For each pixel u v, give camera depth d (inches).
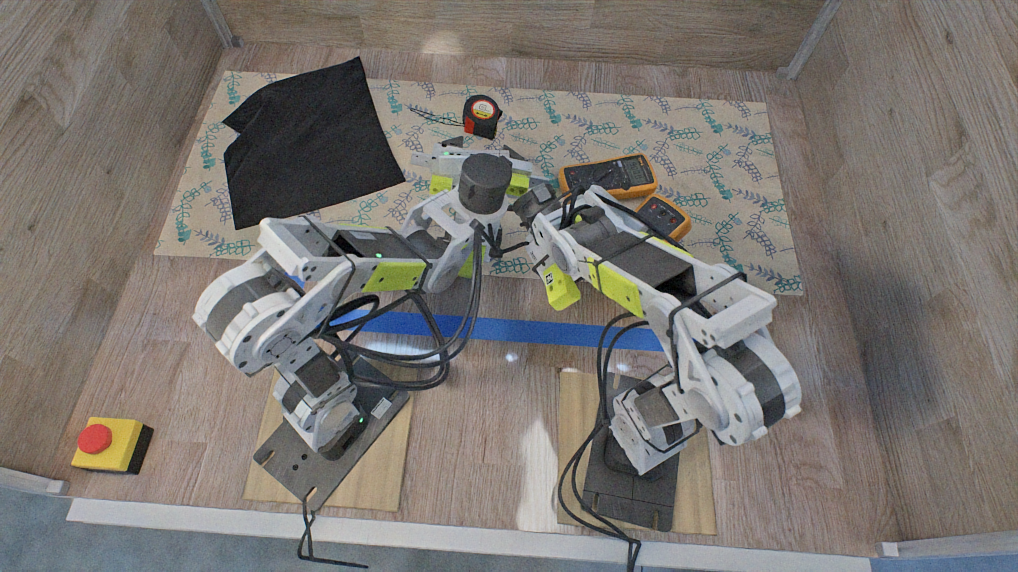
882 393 34.79
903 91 34.68
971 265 28.66
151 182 41.22
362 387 35.27
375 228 26.10
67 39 32.88
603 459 33.44
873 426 35.27
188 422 34.97
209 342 37.37
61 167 33.05
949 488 29.13
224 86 47.73
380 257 23.90
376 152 44.54
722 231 41.64
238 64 48.96
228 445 34.37
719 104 47.34
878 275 35.91
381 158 44.22
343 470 33.01
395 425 34.62
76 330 35.01
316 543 58.97
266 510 32.73
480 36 47.94
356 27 48.00
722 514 32.86
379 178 43.47
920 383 31.65
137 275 39.57
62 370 34.12
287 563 58.10
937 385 30.39
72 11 33.11
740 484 33.63
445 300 38.92
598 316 38.49
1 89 28.95
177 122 43.84
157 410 35.29
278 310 20.33
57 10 32.05
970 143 29.23
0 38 28.71
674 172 44.05
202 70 46.76
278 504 32.88
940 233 30.89
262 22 48.20
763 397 19.16
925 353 31.42
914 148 33.38
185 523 32.48
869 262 36.91
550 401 35.79
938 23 32.09
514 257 40.48
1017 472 25.35
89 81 34.74
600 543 32.21
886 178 35.75
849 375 36.76
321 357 24.50
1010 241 26.49
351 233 24.18
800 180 43.87
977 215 28.49
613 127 46.09
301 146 44.83
